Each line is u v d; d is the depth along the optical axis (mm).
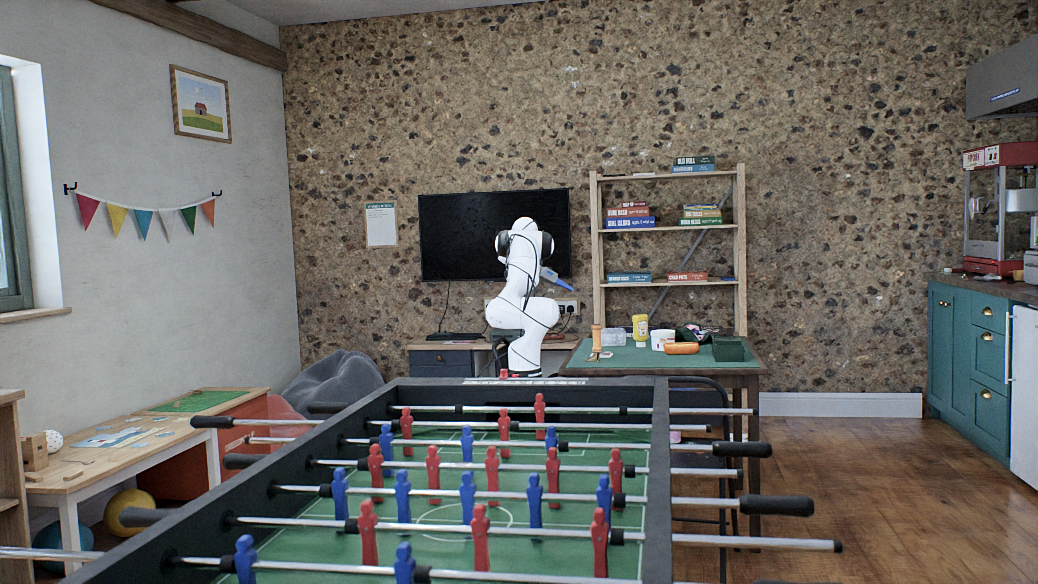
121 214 3747
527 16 5039
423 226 5160
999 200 4009
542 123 5086
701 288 4989
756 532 2956
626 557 1239
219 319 4601
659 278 4982
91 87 3611
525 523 1395
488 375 5235
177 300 4210
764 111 4806
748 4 4767
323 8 4992
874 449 4176
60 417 3384
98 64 3659
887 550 2943
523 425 1762
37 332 3271
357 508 1503
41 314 3269
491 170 5173
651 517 1084
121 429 3444
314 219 5461
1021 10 4482
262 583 1199
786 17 4733
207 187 4510
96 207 3584
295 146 5440
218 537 1235
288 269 5455
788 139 4794
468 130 5181
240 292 4834
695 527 3231
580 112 5025
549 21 5006
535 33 5040
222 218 4656
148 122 4006
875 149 4702
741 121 4837
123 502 3295
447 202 5112
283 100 5435
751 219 4888
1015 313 3543
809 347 4894
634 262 5049
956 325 4260
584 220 5090
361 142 5341
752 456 1516
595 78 4992
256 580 1210
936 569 2773
